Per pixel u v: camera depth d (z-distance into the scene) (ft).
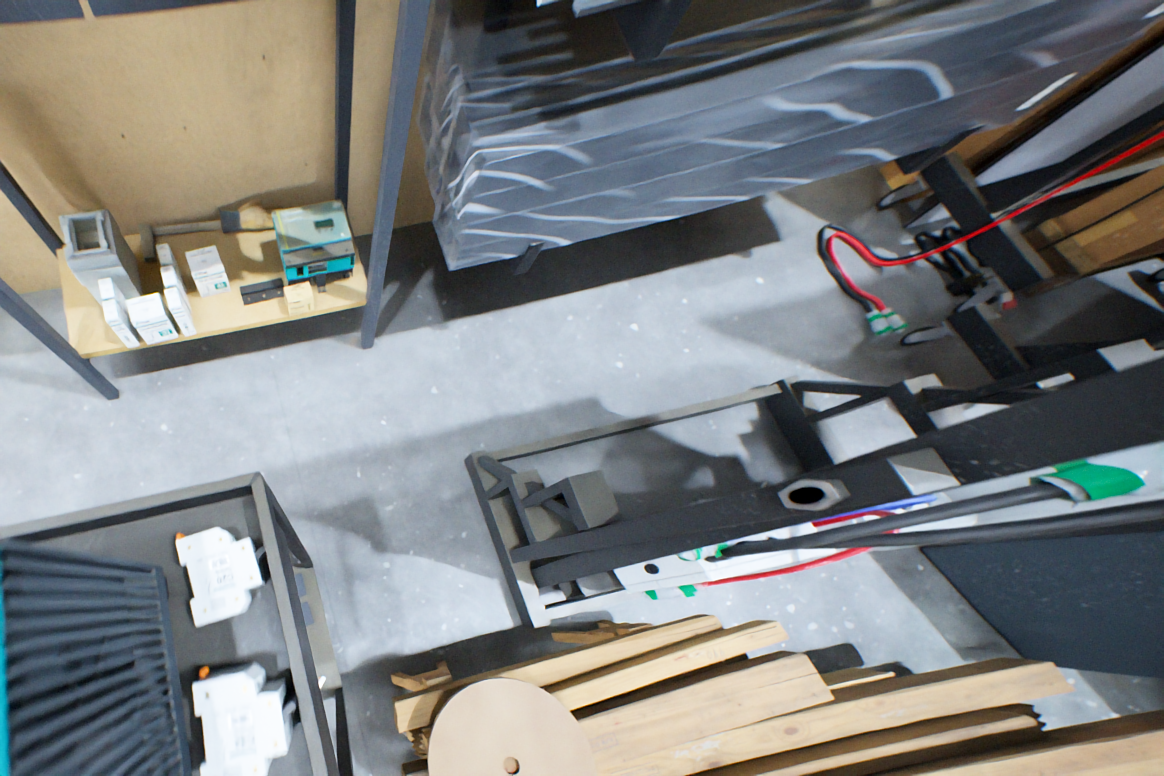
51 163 3.114
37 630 0.568
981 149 3.999
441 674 2.652
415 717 2.415
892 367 3.979
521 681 2.292
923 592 3.487
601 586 2.914
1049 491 1.452
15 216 3.397
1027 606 3.239
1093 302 4.132
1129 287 4.165
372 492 3.621
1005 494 1.501
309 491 3.614
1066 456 1.008
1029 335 4.056
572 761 2.201
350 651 3.289
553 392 3.890
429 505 3.601
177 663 0.843
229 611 0.814
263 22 2.690
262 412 3.793
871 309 4.035
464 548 3.512
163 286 3.406
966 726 2.502
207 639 0.856
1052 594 3.129
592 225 2.968
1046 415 1.017
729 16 2.540
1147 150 4.094
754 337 4.051
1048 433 1.019
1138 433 0.940
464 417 3.814
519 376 3.927
